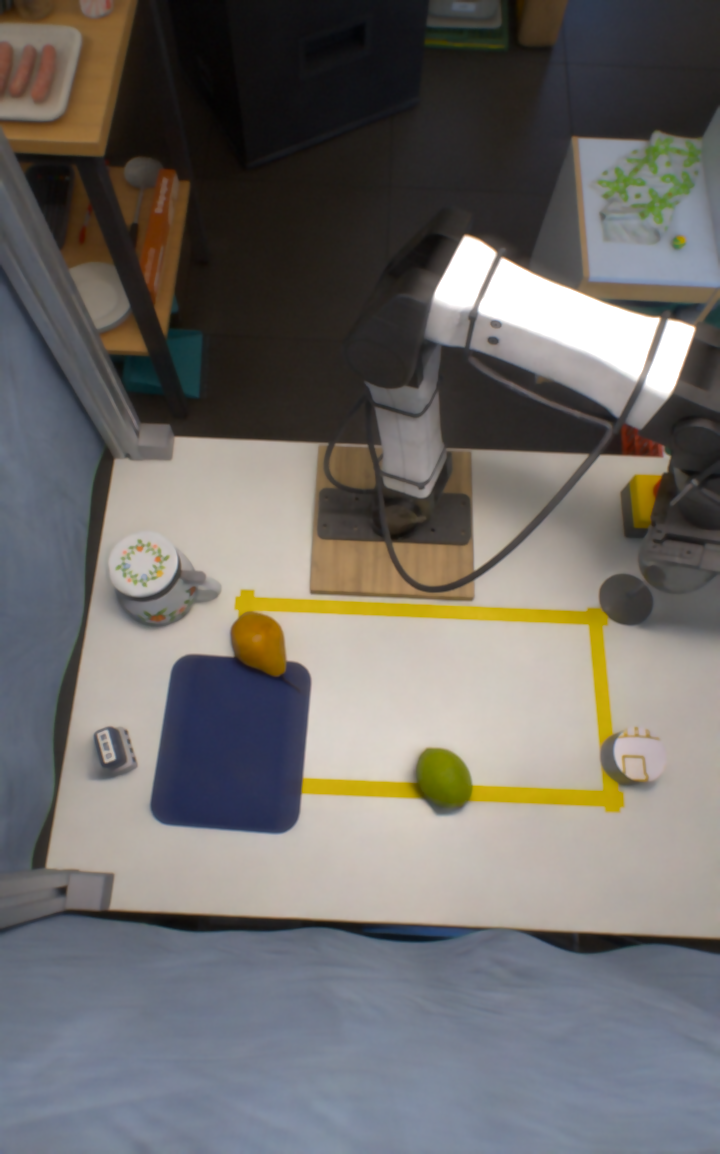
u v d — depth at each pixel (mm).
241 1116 277
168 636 919
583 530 971
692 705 892
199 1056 358
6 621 740
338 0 2026
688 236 1736
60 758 1731
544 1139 271
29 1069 334
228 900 815
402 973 600
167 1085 317
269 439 2030
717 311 1854
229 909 812
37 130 1203
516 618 929
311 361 2119
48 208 1919
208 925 1559
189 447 1012
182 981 534
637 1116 298
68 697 1781
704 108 2478
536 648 916
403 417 690
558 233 1929
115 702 890
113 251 1463
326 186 2349
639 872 826
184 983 527
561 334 512
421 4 2159
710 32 2608
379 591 923
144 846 834
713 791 857
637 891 820
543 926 807
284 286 2211
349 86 2277
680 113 2469
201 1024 418
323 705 890
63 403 870
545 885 821
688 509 631
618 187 1783
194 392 2077
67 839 836
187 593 877
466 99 2486
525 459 1008
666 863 830
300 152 2399
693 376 511
